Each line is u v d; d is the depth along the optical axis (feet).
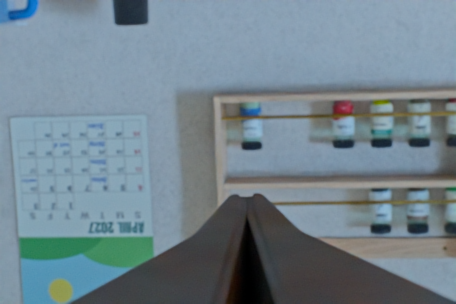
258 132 7.186
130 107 7.444
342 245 7.366
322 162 7.325
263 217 0.503
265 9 7.202
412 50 7.115
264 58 7.259
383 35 7.124
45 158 7.575
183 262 0.428
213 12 7.254
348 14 7.132
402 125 7.207
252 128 7.164
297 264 0.418
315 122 7.285
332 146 7.296
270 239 0.460
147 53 7.364
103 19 7.366
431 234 7.305
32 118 7.539
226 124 7.372
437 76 7.121
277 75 7.266
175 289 0.391
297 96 7.021
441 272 7.340
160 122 7.433
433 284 7.362
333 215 7.376
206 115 7.380
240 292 0.461
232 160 7.409
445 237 7.267
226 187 7.190
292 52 7.226
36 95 7.523
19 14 6.486
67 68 7.459
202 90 7.355
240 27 7.246
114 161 7.509
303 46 7.209
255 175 7.404
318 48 7.198
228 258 0.438
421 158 7.227
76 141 7.523
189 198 7.497
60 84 7.486
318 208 7.382
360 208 7.342
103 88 7.448
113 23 7.361
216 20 7.260
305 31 7.190
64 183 7.587
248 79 7.298
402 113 6.955
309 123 7.292
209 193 7.471
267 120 7.328
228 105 7.347
